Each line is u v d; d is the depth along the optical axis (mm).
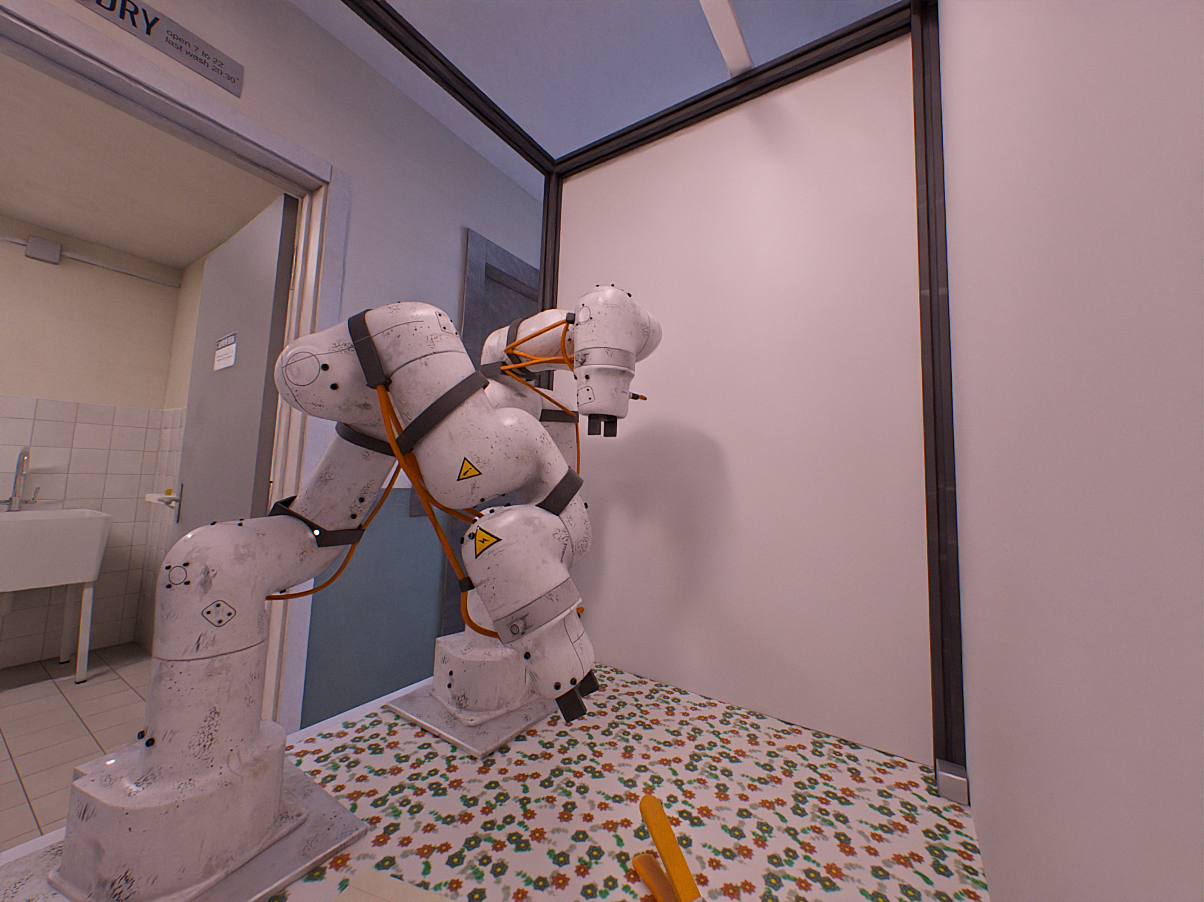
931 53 603
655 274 841
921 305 582
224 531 402
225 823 367
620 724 627
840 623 623
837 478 642
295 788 470
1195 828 103
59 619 2628
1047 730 210
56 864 373
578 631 394
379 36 1386
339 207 1381
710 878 391
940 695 534
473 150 1856
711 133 805
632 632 795
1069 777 183
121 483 2850
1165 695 113
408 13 1313
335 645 1359
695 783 511
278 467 1312
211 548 387
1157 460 114
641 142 875
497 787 494
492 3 1277
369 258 1472
